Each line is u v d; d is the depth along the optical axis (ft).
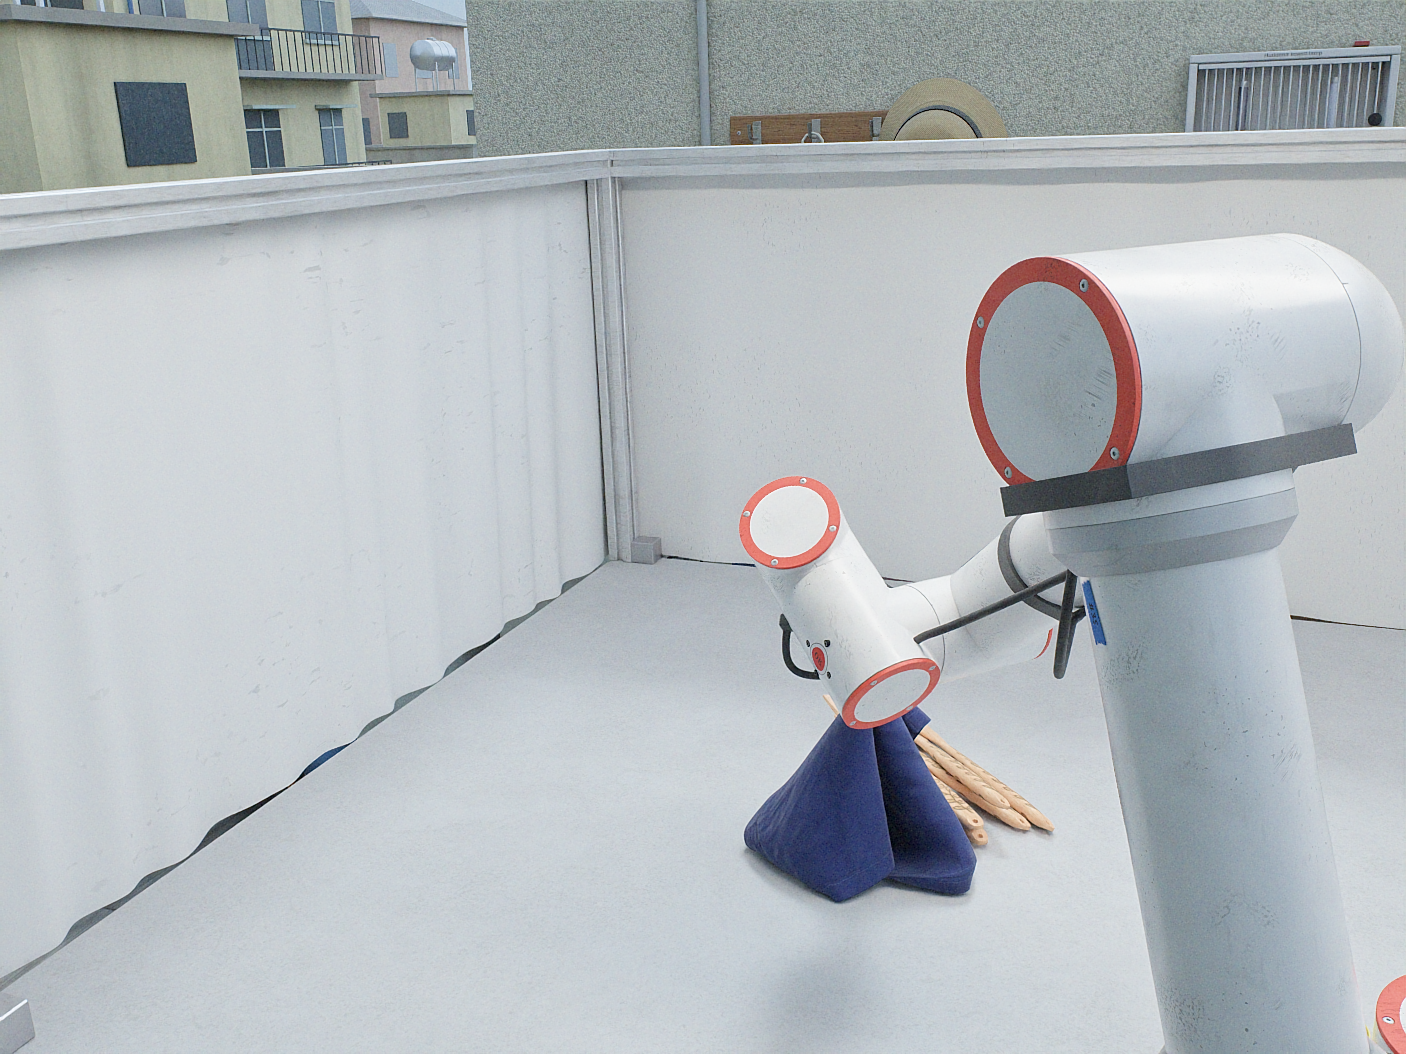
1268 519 1.913
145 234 4.022
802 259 6.451
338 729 5.085
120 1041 3.477
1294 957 1.930
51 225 3.510
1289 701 1.958
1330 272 2.039
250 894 4.128
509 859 4.272
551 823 4.483
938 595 3.219
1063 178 5.882
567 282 6.540
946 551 6.555
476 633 6.020
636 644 5.990
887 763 4.088
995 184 5.993
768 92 8.929
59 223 3.556
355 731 5.155
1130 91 8.184
